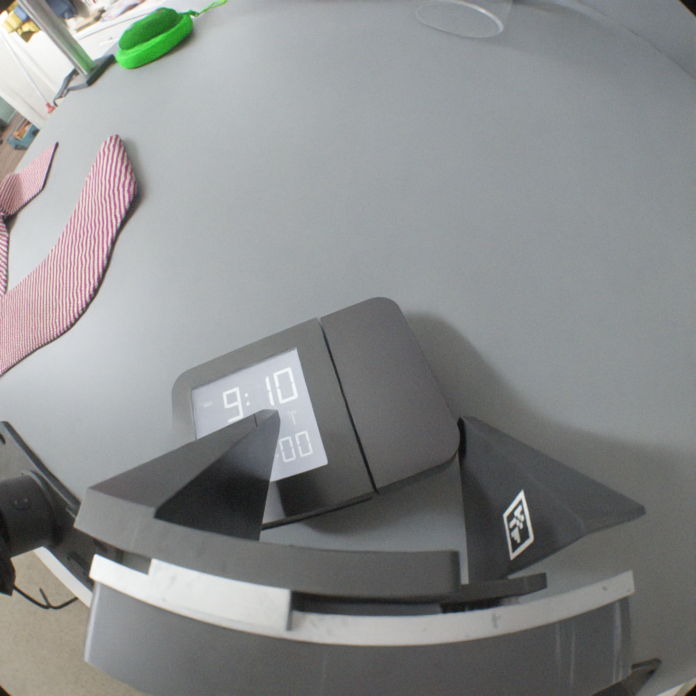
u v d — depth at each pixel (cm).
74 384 19.9
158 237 20.6
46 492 17.4
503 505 8.5
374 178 19.8
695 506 14.7
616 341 17.3
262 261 19.6
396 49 21.5
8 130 168.7
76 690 14.4
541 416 17.3
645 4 13.7
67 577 18.3
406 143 20.0
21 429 20.0
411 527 17.1
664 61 20.4
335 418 14.4
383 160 19.9
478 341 18.1
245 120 21.4
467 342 18.1
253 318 19.2
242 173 20.6
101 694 16.6
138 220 21.0
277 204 20.1
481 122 19.9
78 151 23.4
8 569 10.2
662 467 15.8
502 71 20.6
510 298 18.2
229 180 20.7
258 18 24.0
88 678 17.8
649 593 14.1
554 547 5.4
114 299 20.3
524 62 20.7
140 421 19.1
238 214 20.2
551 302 18.0
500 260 18.5
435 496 17.2
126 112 23.4
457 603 5.8
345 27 22.5
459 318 18.3
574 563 15.7
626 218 18.2
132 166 21.9
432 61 21.1
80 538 17.3
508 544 7.6
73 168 23.1
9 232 23.4
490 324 18.1
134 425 19.1
